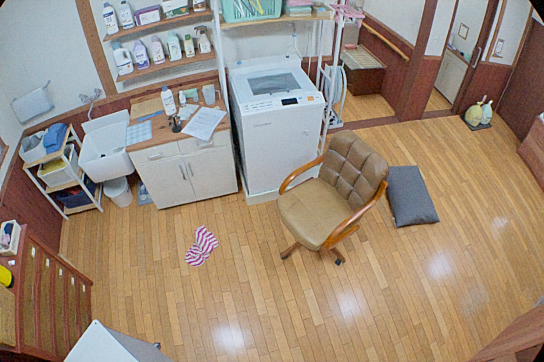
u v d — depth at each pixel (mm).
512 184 2643
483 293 1893
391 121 3264
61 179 2126
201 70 2138
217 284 2115
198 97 2159
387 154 2924
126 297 2009
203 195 2470
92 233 2364
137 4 1533
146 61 1780
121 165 2098
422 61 2540
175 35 1832
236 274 2168
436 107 3504
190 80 2175
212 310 1984
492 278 1966
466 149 2997
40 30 1326
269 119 1876
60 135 1878
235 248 2306
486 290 1905
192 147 2011
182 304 2005
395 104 3338
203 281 2128
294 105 1839
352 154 1795
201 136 1921
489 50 2523
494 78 2972
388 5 2753
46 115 1899
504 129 3312
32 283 1224
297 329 1891
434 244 2254
